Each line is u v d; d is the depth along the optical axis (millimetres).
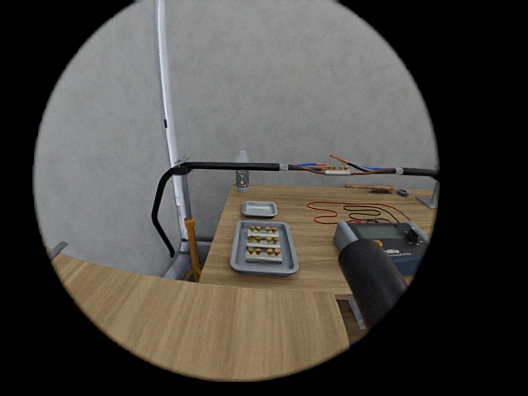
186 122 1129
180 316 174
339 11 795
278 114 1047
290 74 961
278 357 135
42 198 419
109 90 668
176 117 1126
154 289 204
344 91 954
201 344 148
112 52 650
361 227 446
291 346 144
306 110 1020
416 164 1033
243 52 948
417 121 939
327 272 404
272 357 136
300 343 146
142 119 903
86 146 584
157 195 830
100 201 657
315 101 995
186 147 1189
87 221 594
